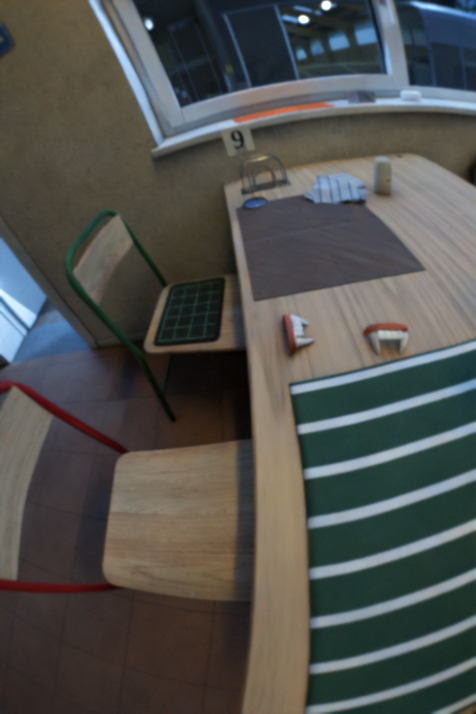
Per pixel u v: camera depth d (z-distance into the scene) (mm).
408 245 370
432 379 227
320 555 173
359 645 96
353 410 253
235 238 569
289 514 214
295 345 327
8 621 659
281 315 384
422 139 592
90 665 501
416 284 316
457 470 156
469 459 155
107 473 1102
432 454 182
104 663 506
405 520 158
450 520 132
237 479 513
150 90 802
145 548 468
